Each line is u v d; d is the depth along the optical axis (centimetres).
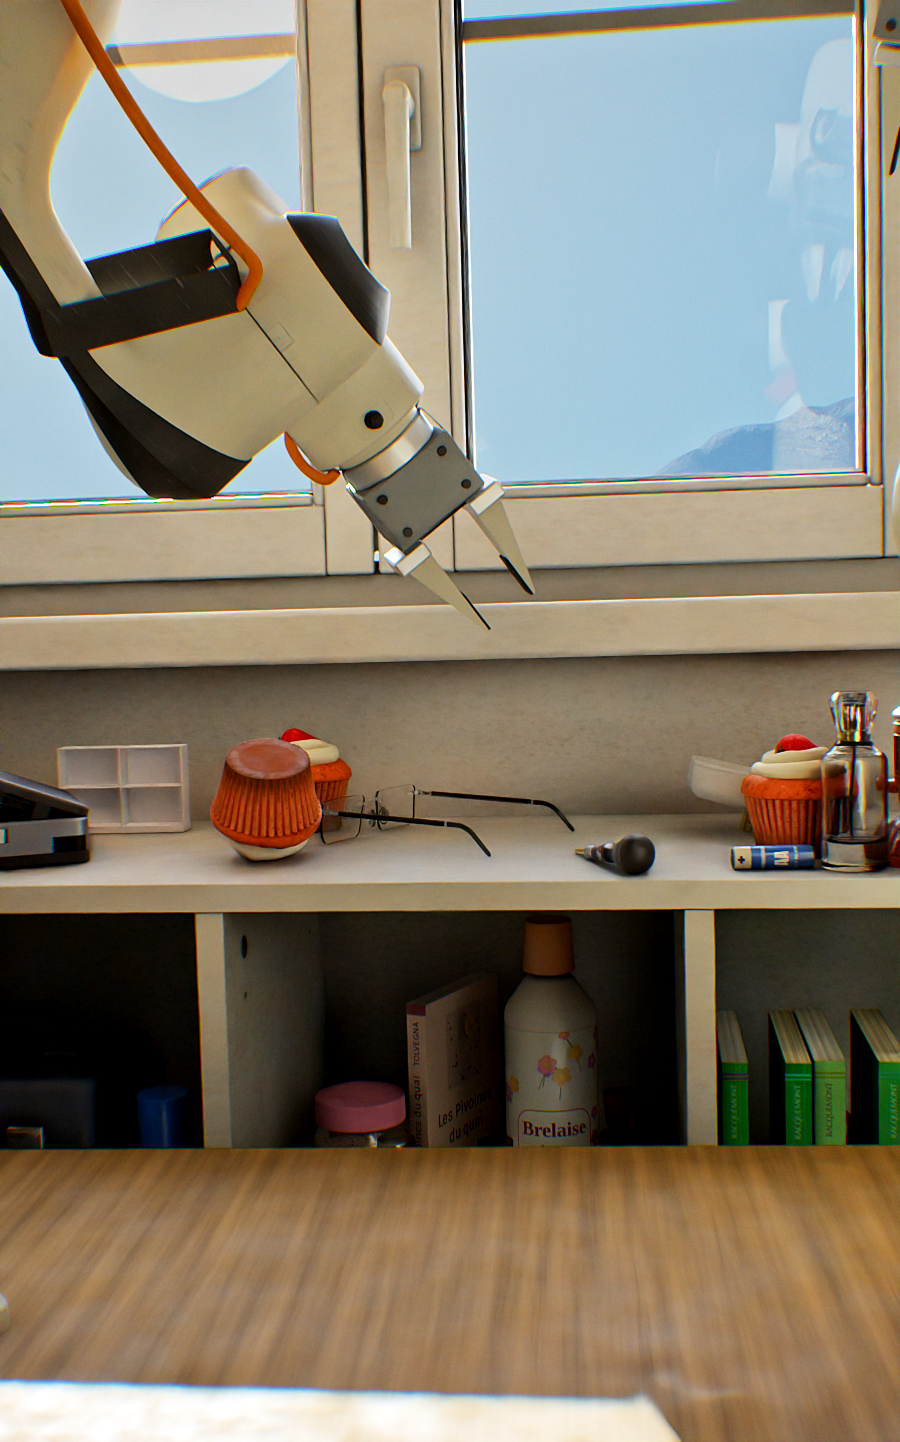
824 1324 64.8
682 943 97.0
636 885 93.0
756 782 99.2
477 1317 66.3
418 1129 114.6
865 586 131.8
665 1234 74.6
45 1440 57.3
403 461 98.6
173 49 135.8
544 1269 71.0
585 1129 109.3
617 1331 64.7
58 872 102.2
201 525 136.0
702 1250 72.6
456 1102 117.9
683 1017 97.9
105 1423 58.4
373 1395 59.9
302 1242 74.8
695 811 124.2
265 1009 106.8
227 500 136.2
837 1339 63.4
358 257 86.0
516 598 135.3
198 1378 61.7
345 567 134.9
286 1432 57.4
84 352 82.9
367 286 86.0
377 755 126.7
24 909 97.5
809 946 124.1
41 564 138.0
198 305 83.4
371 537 134.5
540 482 135.2
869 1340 63.3
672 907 92.9
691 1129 94.1
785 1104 95.1
